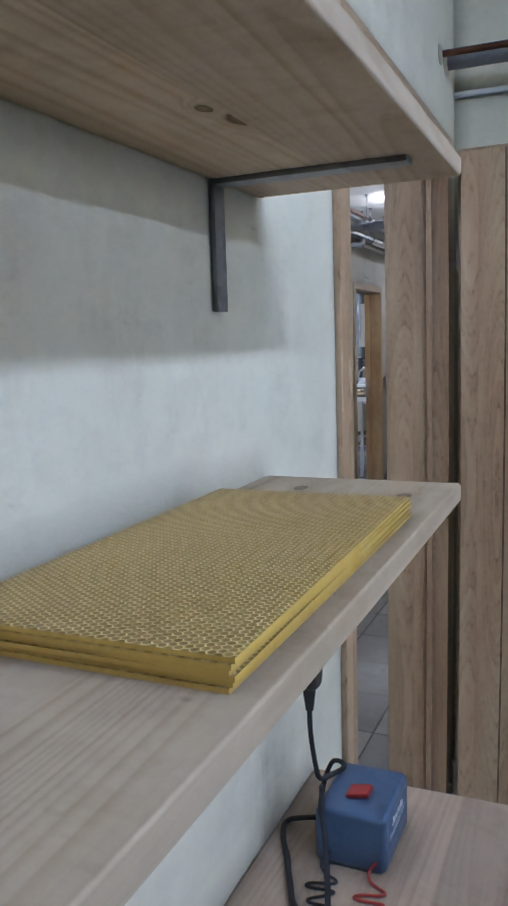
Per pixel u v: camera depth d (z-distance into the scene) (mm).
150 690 376
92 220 632
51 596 467
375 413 8201
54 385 594
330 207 1187
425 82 1803
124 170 672
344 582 534
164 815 279
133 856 260
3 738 332
